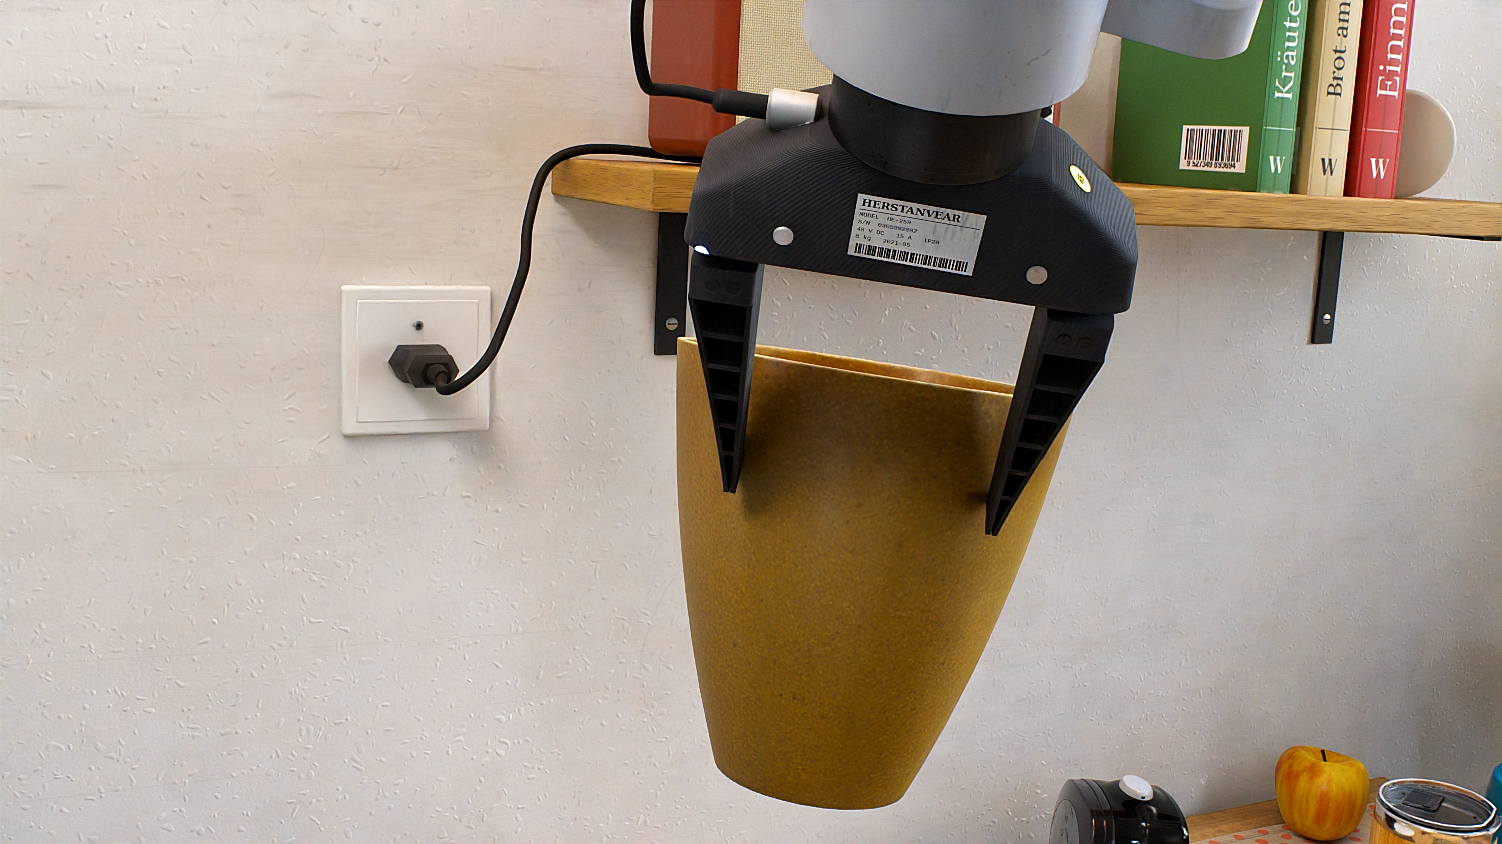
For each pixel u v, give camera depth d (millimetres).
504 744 935
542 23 861
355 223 837
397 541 881
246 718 862
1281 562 1196
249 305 821
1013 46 339
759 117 398
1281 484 1180
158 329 802
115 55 768
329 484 858
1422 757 1319
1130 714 1156
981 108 349
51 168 765
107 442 802
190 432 820
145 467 813
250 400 830
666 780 990
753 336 451
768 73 776
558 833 963
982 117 363
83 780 829
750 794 1020
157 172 787
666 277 918
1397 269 1192
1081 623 1117
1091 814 962
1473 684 1331
